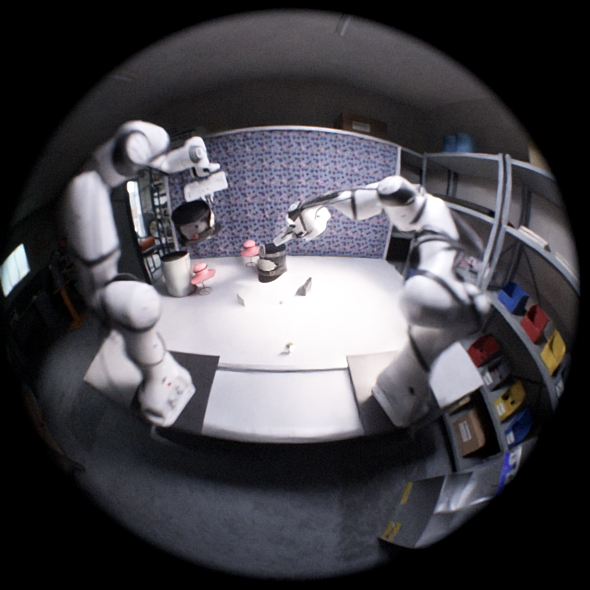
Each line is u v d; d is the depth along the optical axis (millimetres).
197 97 896
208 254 1426
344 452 786
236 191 1140
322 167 1054
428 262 305
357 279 1121
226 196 1161
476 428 434
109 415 703
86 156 751
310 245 1416
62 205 1113
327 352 646
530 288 372
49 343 891
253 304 891
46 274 1220
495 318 720
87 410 608
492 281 702
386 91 768
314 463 740
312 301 917
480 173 569
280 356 632
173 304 875
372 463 686
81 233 143
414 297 281
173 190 1075
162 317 780
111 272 264
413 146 1201
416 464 585
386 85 657
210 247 1393
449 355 567
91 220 153
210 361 566
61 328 1259
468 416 542
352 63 456
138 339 283
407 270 377
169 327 725
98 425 566
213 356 585
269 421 427
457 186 951
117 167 158
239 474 655
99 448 396
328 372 572
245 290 999
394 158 961
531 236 227
